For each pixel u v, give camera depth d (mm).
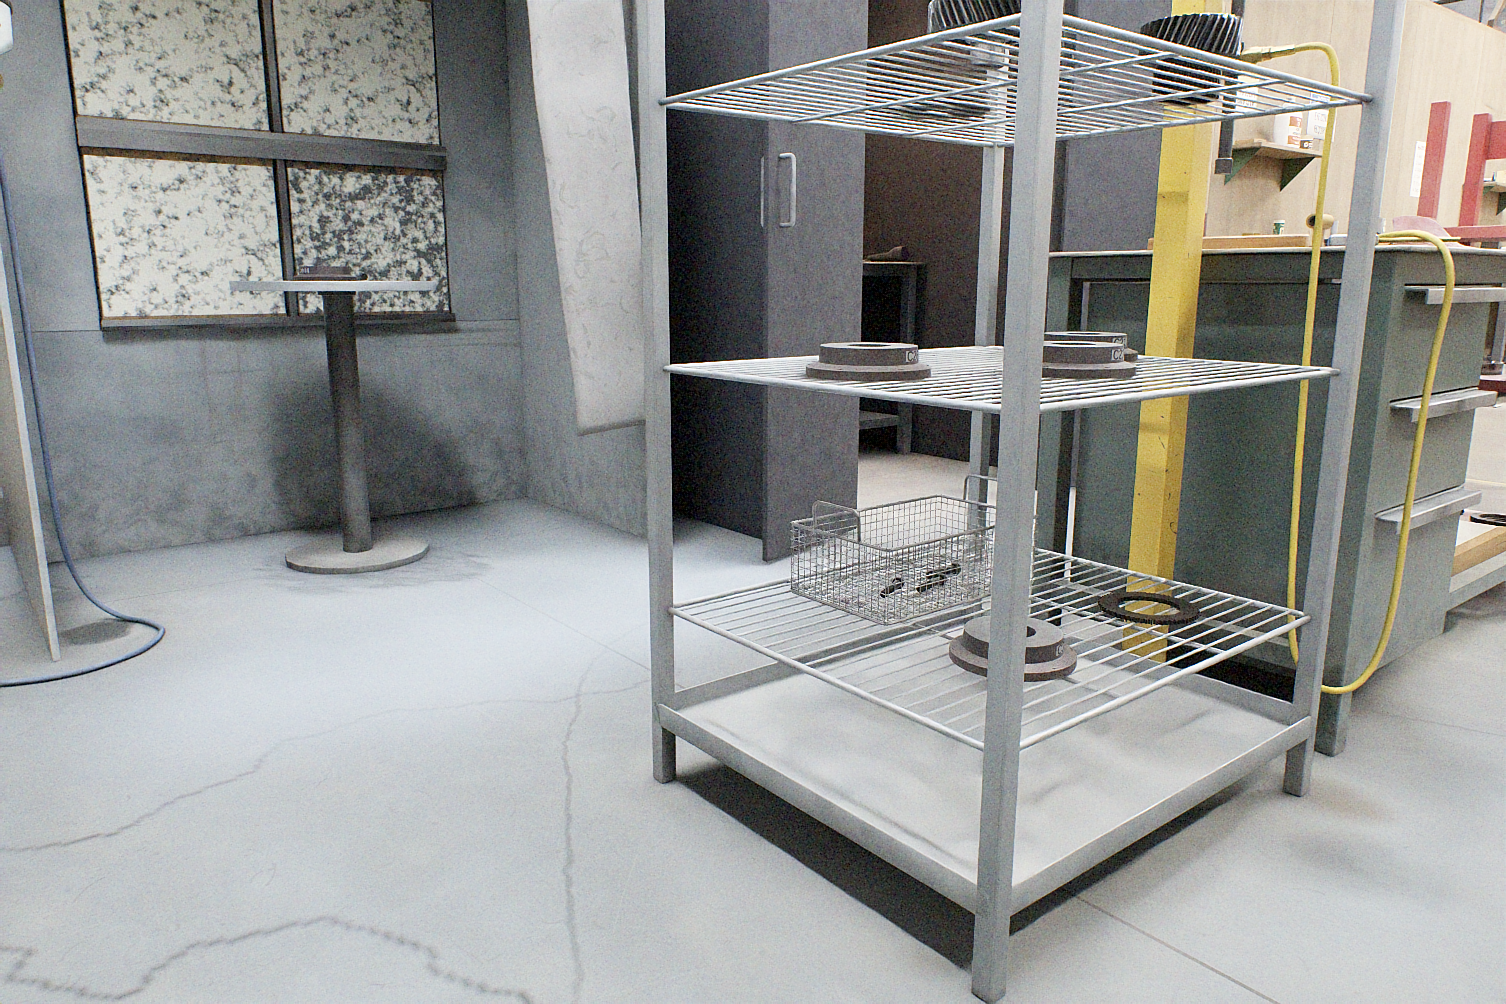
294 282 2638
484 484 3785
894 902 1365
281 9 3115
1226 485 1920
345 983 1207
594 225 2832
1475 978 1218
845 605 1604
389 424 3531
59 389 2927
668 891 1389
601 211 2836
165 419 3105
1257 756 1512
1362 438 1678
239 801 1627
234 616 2515
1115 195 3845
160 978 1215
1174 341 1792
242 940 1285
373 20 3282
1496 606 2605
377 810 1600
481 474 3771
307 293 3291
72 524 3000
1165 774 1498
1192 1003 1176
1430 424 1840
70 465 2973
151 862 1457
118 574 2870
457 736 1858
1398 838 1523
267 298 3220
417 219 3470
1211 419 1926
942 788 1456
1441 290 1681
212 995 1187
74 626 2442
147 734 1865
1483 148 2805
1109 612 1592
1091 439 2132
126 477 3066
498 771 1727
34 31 2763
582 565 2966
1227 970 1232
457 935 1296
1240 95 5503
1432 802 1628
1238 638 1890
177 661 2220
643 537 3288
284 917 1332
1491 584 2281
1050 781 1477
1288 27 5704
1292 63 5795
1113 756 1554
